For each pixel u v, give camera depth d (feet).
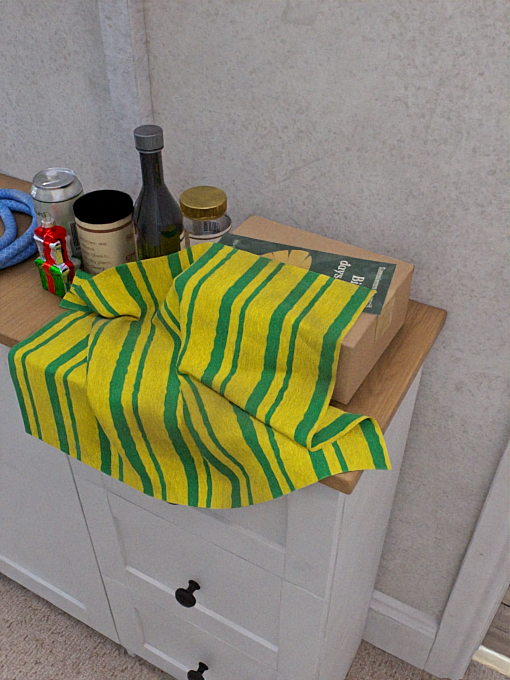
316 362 2.278
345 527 2.506
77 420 2.593
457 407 3.071
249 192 2.952
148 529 3.110
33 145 3.465
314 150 2.672
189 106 2.846
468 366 2.907
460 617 3.893
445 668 4.303
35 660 4.474
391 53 2.305
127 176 3.132
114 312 2.644
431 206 2.561
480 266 2.604
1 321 2.717
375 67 2.360
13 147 3.551
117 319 2.643
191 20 2.608
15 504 3.848
